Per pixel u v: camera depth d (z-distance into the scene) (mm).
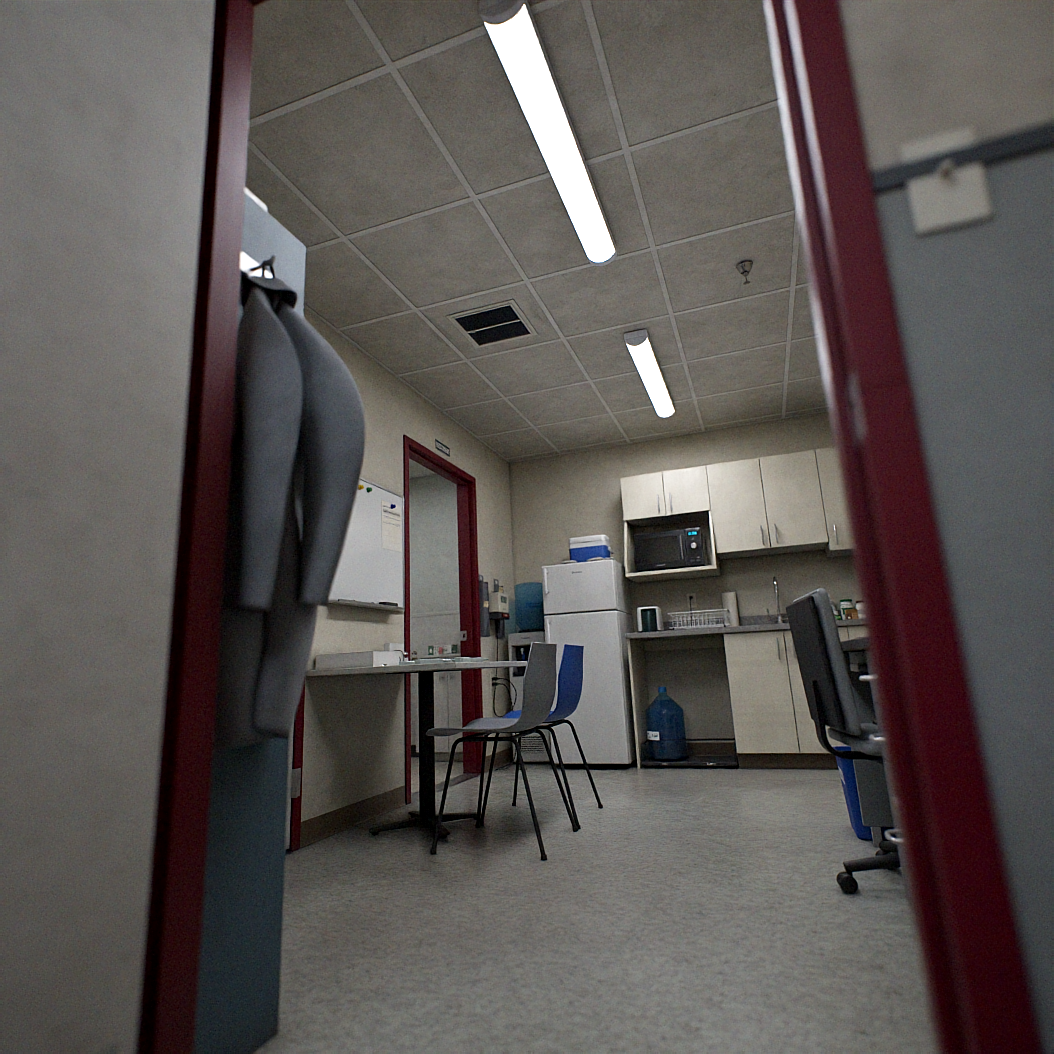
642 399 4574
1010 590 618
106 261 919
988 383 659
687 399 4605
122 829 838
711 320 3558
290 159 2323
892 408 675
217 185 1205
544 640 4984
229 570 1244
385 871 2363
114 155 953
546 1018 1322
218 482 1140
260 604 1178
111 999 800
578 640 4626
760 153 2402
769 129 2295
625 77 2065
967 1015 565
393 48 1933
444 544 5884
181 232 1049
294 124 2179
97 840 807
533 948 1653
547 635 4650
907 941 1597
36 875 741
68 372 848
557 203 2605
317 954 1684
